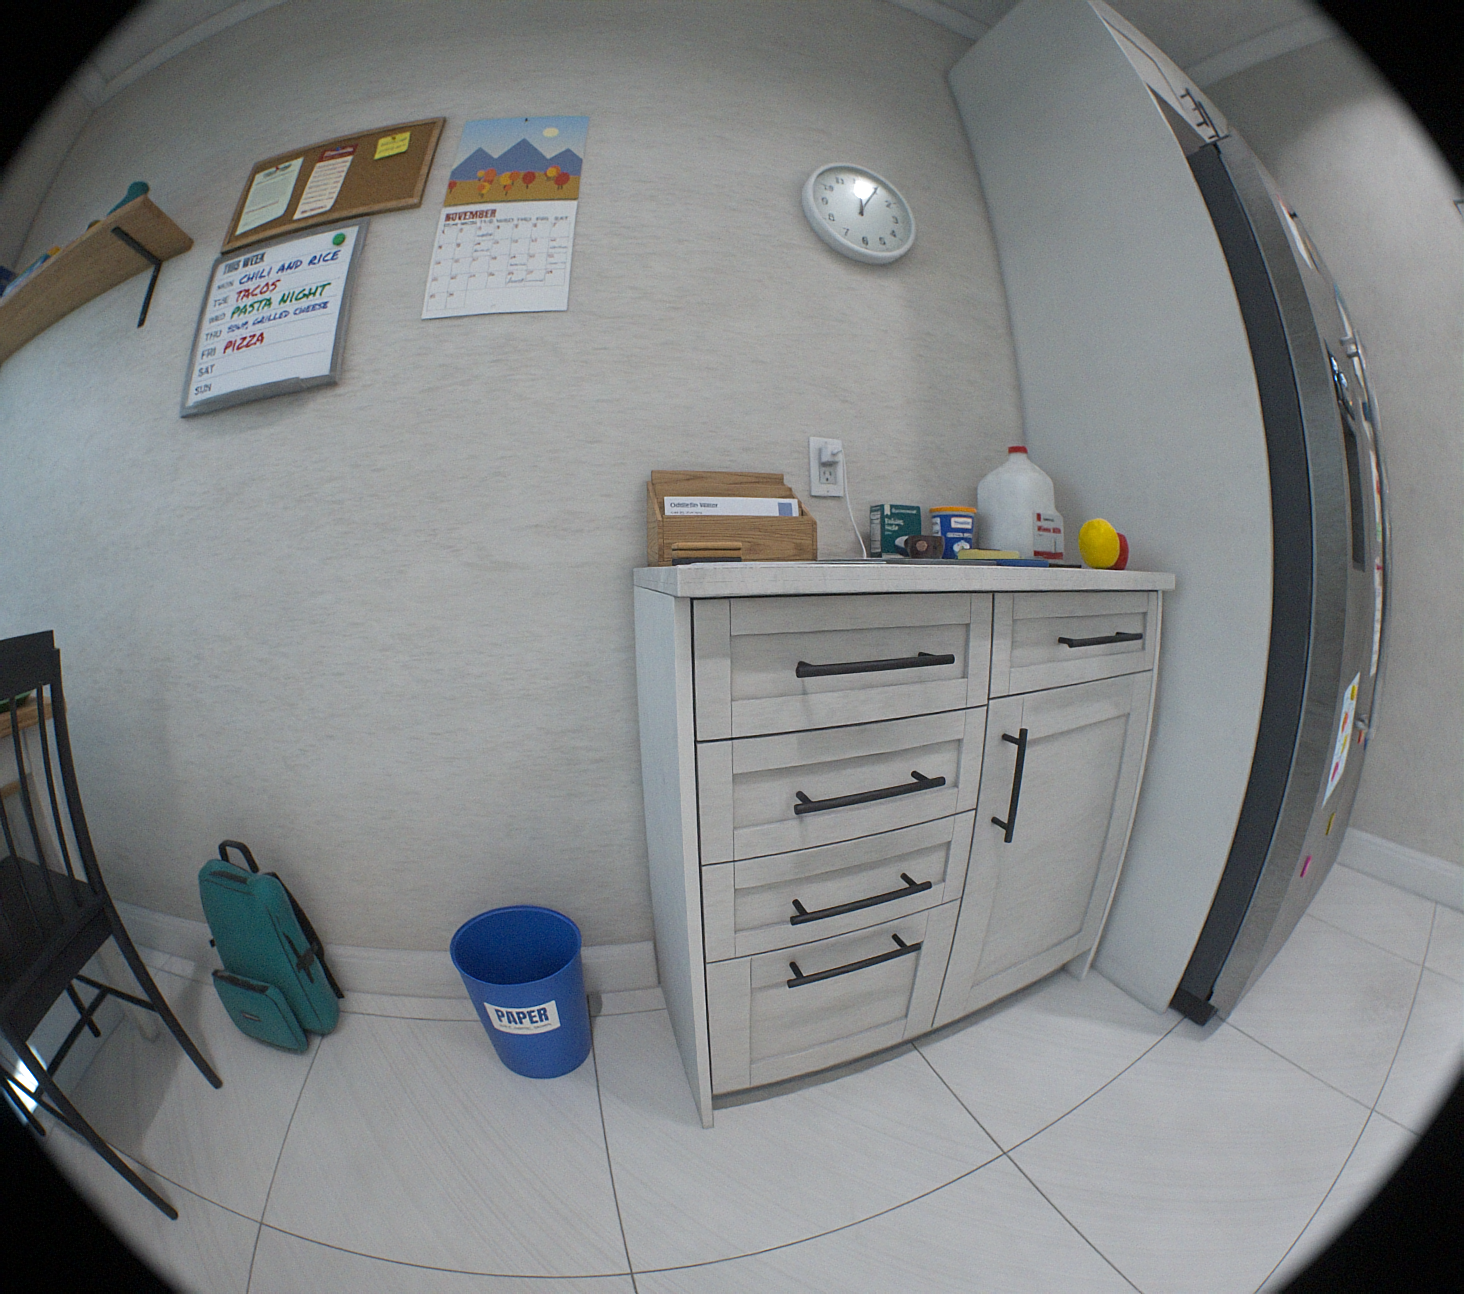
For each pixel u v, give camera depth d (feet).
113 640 2.098
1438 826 1.449
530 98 2.488
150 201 1.176
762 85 2.908
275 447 2.428
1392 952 1.246
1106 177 2.262
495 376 2.782
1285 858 1.707
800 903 2.040
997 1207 1.327
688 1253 1.306
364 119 2.135
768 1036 2.175
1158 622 2.583
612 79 2.614
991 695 2.228
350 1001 2.687
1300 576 1.748
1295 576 1.782
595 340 2.911
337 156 2.121
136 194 1.196
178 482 2.204
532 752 3.077
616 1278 1.117
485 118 2.434
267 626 2.535
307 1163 1.222
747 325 3.140
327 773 2.724
